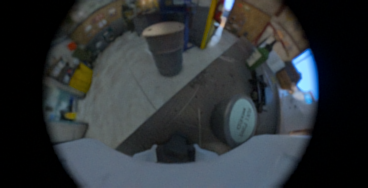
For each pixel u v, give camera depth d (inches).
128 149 2.82
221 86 4.44
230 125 2.16
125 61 51.31
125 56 54.45
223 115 2.42
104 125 29.78
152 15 29.55
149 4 31.74
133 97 38.78
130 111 35.61
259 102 3.24
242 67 5.31
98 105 35.10
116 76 45.28
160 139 3.30
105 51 72.10
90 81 43.72
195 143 3.22
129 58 52.39
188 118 3.75
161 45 21.08
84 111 29.82
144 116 35.04
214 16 23.07
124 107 36.27
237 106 2.42
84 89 33.68
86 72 35.99
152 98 38.75
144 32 19.09
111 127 30.30
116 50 63.59
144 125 3.54
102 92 39.81
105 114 33.14
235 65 5.30
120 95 39.11
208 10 20.42
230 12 51.11
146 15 25.81
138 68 46.86
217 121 2.81
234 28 72.98
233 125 2.15
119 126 31.48
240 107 2.40
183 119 3.73
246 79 4.77
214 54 52.86
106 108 34.96
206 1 15.00
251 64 4.51
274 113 3.21
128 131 31.06
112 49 68.09
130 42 66.53
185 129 3.53
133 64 48.84
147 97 38.92
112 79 44.38
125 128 31.53
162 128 3.53
